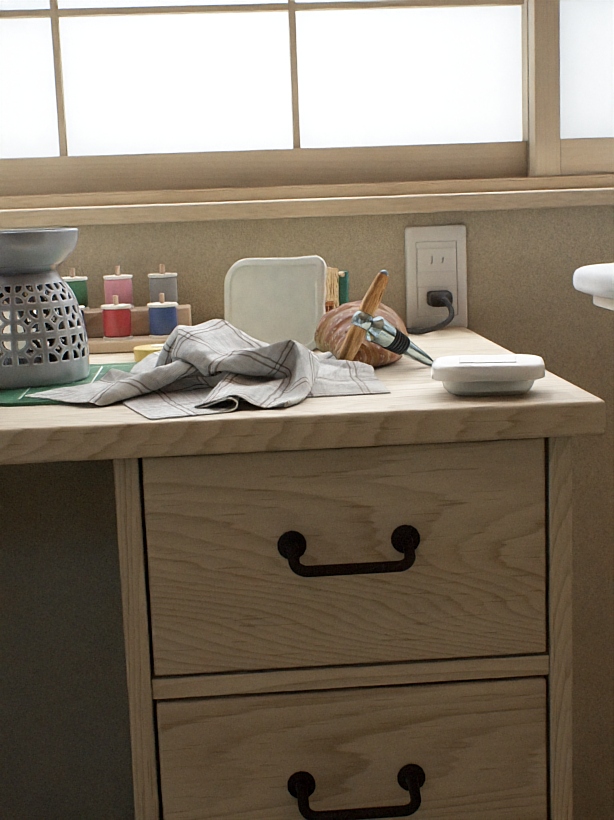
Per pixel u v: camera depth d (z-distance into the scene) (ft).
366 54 4.862
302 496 3.076
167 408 3.108
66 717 4.942
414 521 3.108
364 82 4.879
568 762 3.244
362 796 3.216
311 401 3.164
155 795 3.173
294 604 3.119
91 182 4.784
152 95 4.826
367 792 3.215
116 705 4.950
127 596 3.084
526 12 4.801
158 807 3.182
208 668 3.129
